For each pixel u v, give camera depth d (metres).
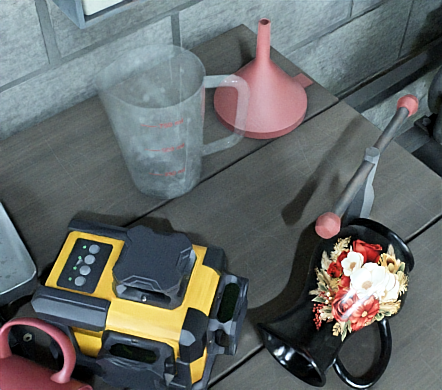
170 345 0.536
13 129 0.856
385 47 1.319
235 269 0.706
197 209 0.756
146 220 0.747
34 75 0.824
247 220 0.746
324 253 0.623
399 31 1.313
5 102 0.820
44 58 0.814
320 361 0.579
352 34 1.214
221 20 0.971
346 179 0.783
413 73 1.263
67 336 0.554
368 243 0.609
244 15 0.996
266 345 0.624
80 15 0.613
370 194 0.667
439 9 1.359
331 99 0.867
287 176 0.786
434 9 1.346
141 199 0.765
